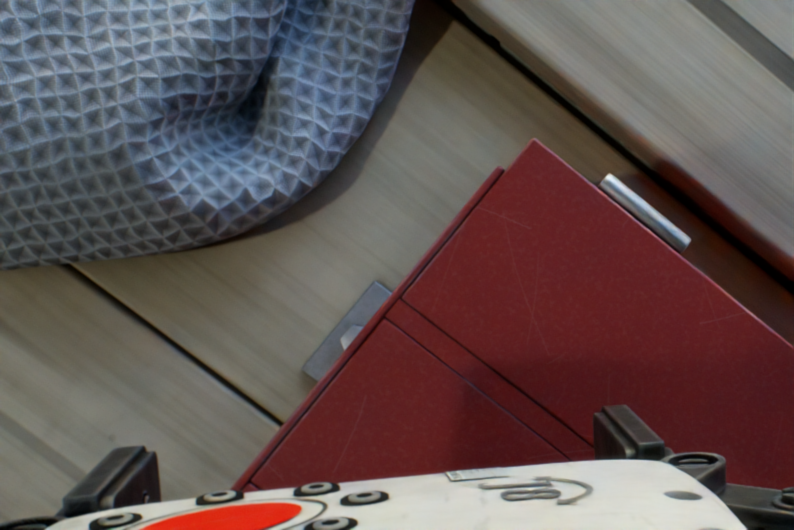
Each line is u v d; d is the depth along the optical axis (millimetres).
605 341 306
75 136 344
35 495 376
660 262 309
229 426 387
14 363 376
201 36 349
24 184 349
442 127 401
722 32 397
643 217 310
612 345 306
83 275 387
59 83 343
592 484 160
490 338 300
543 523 138
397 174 398
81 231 359
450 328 299
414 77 400
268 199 369
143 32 346
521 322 302
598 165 410
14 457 375
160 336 386
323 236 393
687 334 310
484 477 167
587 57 388
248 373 388
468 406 299
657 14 393
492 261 301
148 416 383
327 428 293
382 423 295
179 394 385
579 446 304
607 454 230
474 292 300
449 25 402
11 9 342
